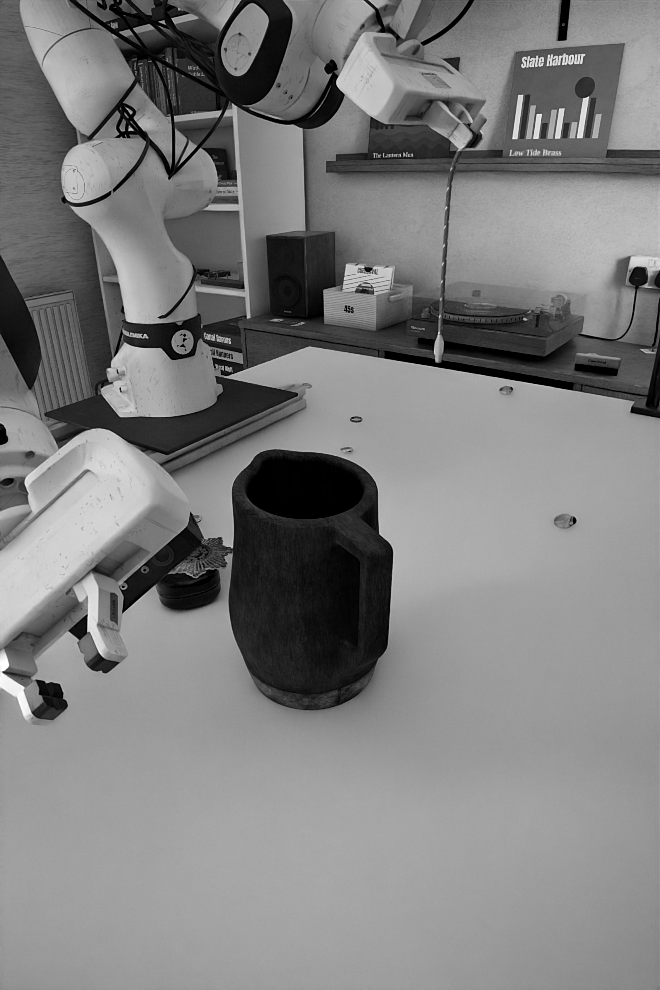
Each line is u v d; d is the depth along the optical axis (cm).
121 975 32.2
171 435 89.1
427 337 183.7
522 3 171.4
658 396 106.1
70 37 77.6
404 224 220.8
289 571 43.0
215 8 72.6
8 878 37.0
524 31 174.2
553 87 174.2
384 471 88.2
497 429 101.7
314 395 118.2
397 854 38.5
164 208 84.8
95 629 31.8
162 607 61.3
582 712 48.5
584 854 38.0
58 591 33.0
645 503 78.7
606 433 99.7
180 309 91.2
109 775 43.9
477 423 104.2
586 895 35.7
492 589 63.2
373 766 44.5
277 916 35.1
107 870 37.6
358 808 41.5
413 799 42.0
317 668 45.7
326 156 227.9
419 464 90.1
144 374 93.7
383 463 90.5
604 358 156.9
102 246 270.4
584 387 159.1
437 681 51.9
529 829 39.7
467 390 119.7
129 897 36.1
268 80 63.1
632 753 44.8
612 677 51.8
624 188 175.9
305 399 111.5
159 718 48.7
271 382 125.9
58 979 31.9
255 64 61.7
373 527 45.0
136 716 48.9
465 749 45.6
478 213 203.9
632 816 40.2
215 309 287.7
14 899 35.8
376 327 202.8
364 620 41.2
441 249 216.4
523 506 78.5
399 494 81.9
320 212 239.0
